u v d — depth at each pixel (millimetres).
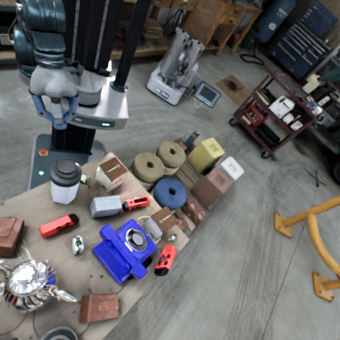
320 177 3570
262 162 3000
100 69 1026
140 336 1339
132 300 762
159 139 2309
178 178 1984
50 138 1462
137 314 1391
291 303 1989
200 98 2519
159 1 2210
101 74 1051
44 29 452
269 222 2425
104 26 881
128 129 2180
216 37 4051
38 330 617
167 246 890
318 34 4964
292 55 5370
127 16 2850
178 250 939
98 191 912
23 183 1483
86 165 948
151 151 2169
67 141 1397
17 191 1442
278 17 5033
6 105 1719
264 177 2835
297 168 3370
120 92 1051
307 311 2025
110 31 901
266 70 5180
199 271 1739
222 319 1624
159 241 921
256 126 3068
